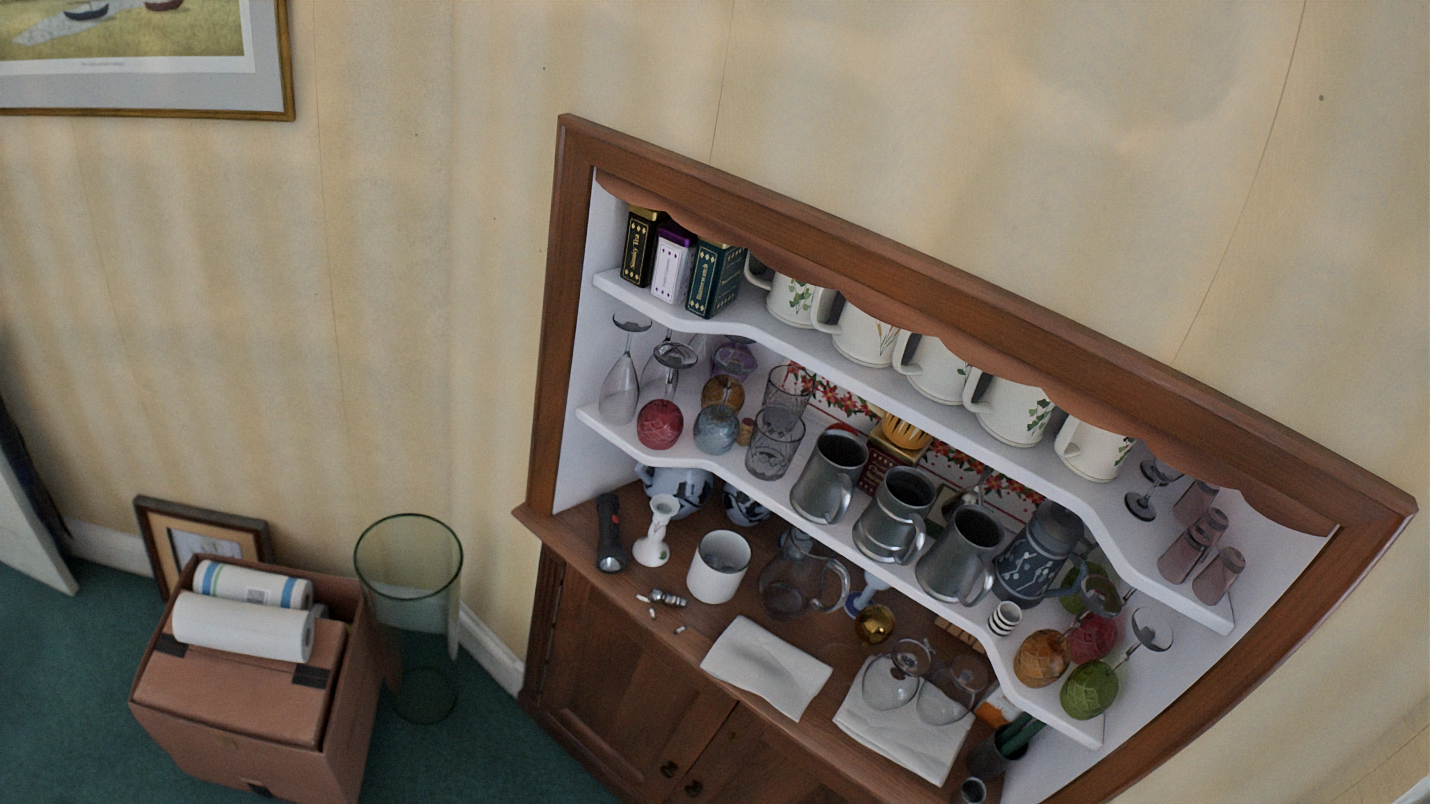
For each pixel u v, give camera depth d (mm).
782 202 675
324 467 1498
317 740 1063
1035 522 686
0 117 1144
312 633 1244
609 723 1265
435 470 1476
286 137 1138
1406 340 229
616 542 1096
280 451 1486
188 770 1219
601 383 1099
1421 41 192
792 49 640
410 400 1384
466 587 1617
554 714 1428
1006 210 514
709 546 1076
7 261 1303
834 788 786
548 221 995
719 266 841
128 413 1478
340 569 1687
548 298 1009
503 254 1100
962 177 540
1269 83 308
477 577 1545
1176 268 399
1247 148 334
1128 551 483
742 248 871
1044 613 674
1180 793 374
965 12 498
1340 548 266
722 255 834
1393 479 233
